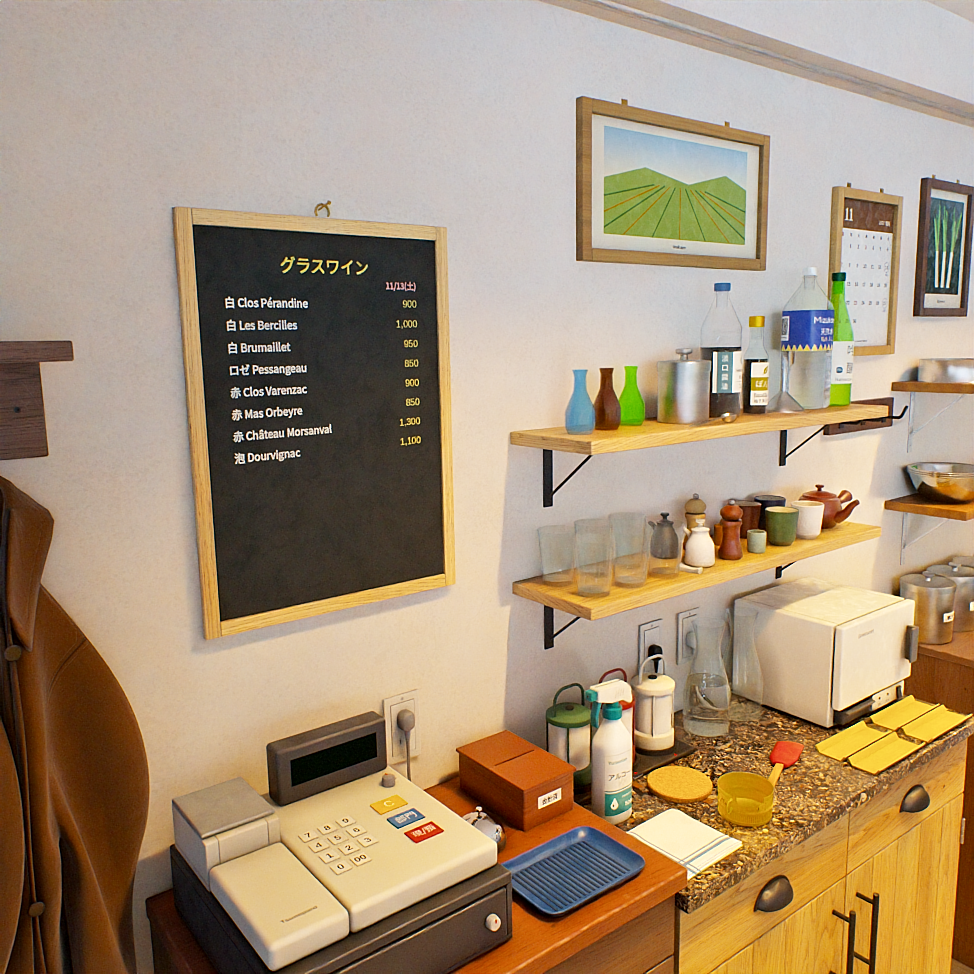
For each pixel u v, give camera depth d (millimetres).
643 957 1286
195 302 1176
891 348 2317
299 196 1272
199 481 1208
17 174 1050
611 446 1431
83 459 1133
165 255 1166
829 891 1610
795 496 2155
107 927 1069
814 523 1883
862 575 2401
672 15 1577
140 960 1259
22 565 984
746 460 2014
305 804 1237
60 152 1075
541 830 1402
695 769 1691
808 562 2226
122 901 1171
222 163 1199
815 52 1800
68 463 1122
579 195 1591
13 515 961
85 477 1137
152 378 1175
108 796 1125
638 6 1531
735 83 1837
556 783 1429
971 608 2486
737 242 1889
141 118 1128
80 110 1084
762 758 1730
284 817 1204
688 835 1458
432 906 1064
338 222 1292
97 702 1082
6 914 943
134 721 1116
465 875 1108
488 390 1528
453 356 1474
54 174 1074
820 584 2099
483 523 1556
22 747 955
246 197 1225
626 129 1648
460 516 1522
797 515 1828
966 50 2178
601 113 1591
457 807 1476
